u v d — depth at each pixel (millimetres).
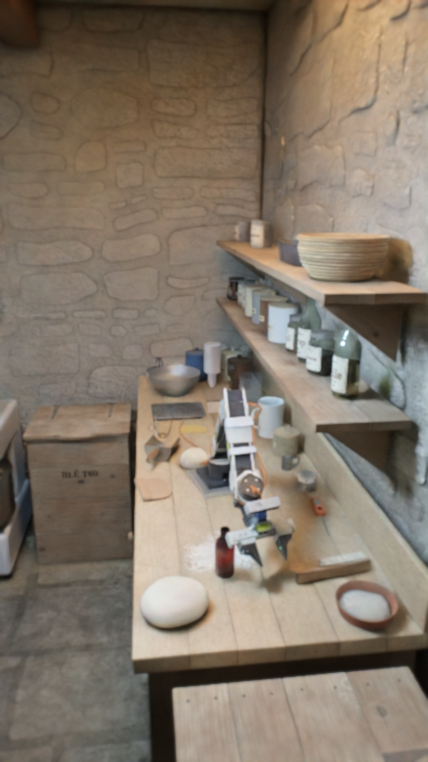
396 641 1293
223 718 1143
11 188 2897
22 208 2934
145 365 3274
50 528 2917
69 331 3153
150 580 1475
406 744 1089
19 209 2932
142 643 1263
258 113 2933
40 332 3138
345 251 1342
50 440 2772
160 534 1680
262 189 3096
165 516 1777
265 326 2259
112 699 2166
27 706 2133
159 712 1300
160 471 2076
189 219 3055
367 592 1408
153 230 3050
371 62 1560
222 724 1130
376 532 1544
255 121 2943
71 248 3019
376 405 1450
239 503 1501
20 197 2921
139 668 1230
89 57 2760
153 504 1848
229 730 1117
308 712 1157
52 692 2195
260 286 2546
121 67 2789
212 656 1244
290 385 1608
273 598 1409
